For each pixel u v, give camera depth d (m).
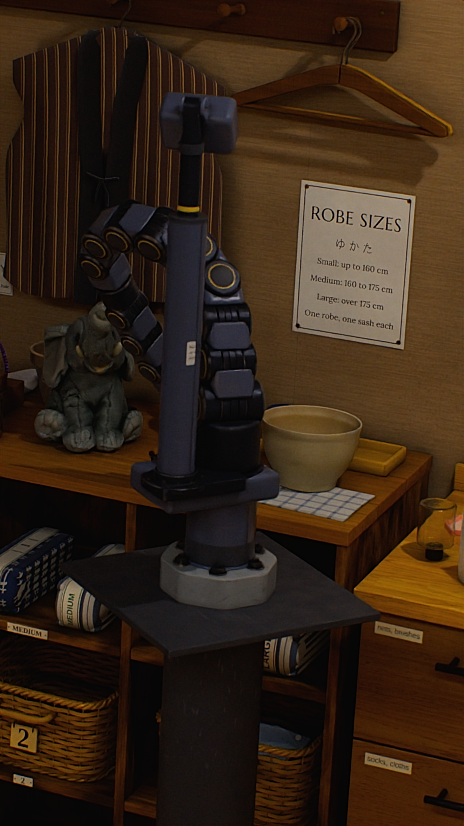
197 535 3.355
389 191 3.921
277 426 3.863
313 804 3.931
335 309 4.014
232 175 4.026
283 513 3.704
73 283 4.103
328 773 3.782
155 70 3.948
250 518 3.356
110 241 3.391
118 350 3.870
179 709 3.417
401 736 3.622
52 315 4.237
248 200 4.026
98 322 3.796
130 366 3.930
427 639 3.561
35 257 4.136
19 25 4.110
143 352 3.585
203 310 3.309
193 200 3.147
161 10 3.978
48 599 4.047
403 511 3.910
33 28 4.101
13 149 4.095
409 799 3.645
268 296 4.059
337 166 3.946
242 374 3.304
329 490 3.808
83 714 3.953
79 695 4.297
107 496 3.795
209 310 3.310
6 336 4.286
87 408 3.933
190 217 3.153
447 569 3.652
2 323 4.282
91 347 3.831
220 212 3.995
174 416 3.226
